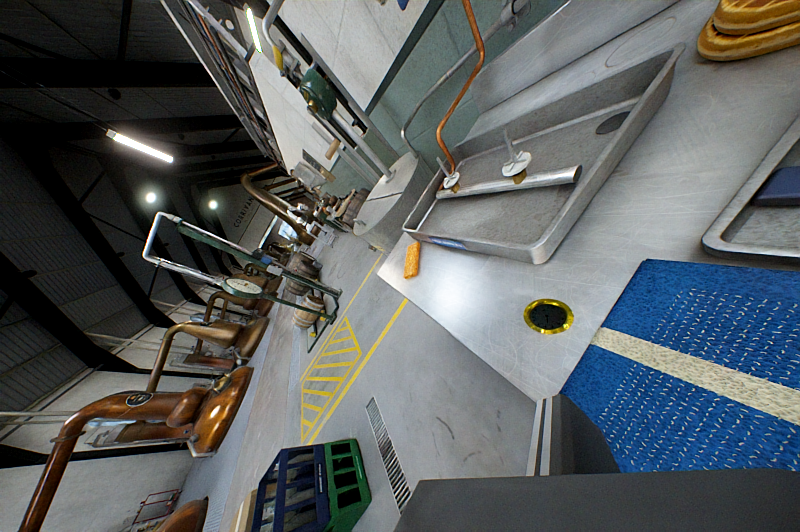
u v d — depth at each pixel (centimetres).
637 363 15.8
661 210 19.4
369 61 68.5
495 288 29.3
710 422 12.6
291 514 101.7
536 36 38.4
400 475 108.3
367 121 99.0
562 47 37.7
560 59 39.2
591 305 20.2
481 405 93.6
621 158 23.7
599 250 21.8
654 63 22.3
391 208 70.2
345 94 90.6
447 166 51.9
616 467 6.4
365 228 83.2
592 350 18.0
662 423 13.8
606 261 20.9
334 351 243.1
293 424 238.1
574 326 20.5
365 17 56.6
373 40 61.2
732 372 12.8
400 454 113.9
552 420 7.2
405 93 71.6
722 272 14.6
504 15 37.9
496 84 49.5
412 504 6.3
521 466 74.2
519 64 43.5
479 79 50.7
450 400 105.9
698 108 20.8
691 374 13.8
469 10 38.1
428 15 47.9
